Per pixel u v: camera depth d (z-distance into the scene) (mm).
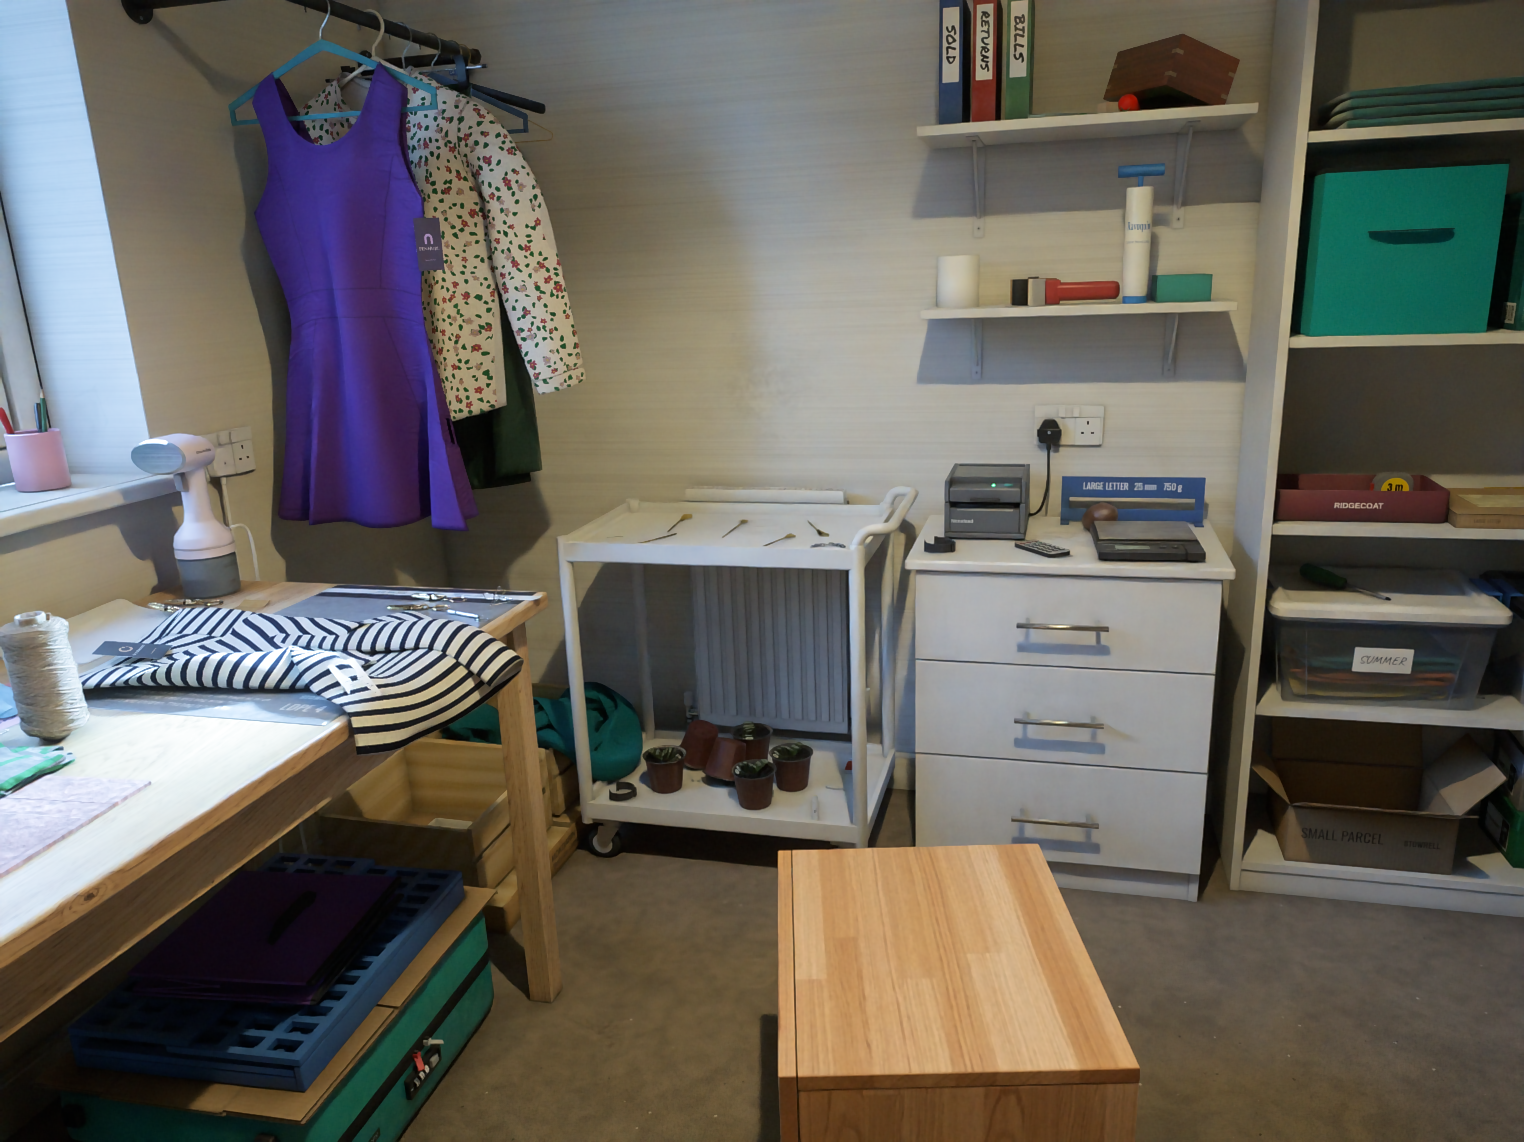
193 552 1847
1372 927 2120
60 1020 1823
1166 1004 1925
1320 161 2146
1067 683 2148
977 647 2173
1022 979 1381
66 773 1209
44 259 1909
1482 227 1862
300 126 2032
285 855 1952
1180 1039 1837
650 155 2495
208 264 2078
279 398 2279
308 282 2056
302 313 2086
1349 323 1946
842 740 2776
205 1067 1488
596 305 2624
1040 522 2415
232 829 1210
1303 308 2015
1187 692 2094
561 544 2264
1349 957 2033
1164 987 1969
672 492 2707
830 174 2408
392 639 1541
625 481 2730
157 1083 1495
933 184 2361
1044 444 2443
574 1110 1732
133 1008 1549
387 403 2091
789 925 1514
